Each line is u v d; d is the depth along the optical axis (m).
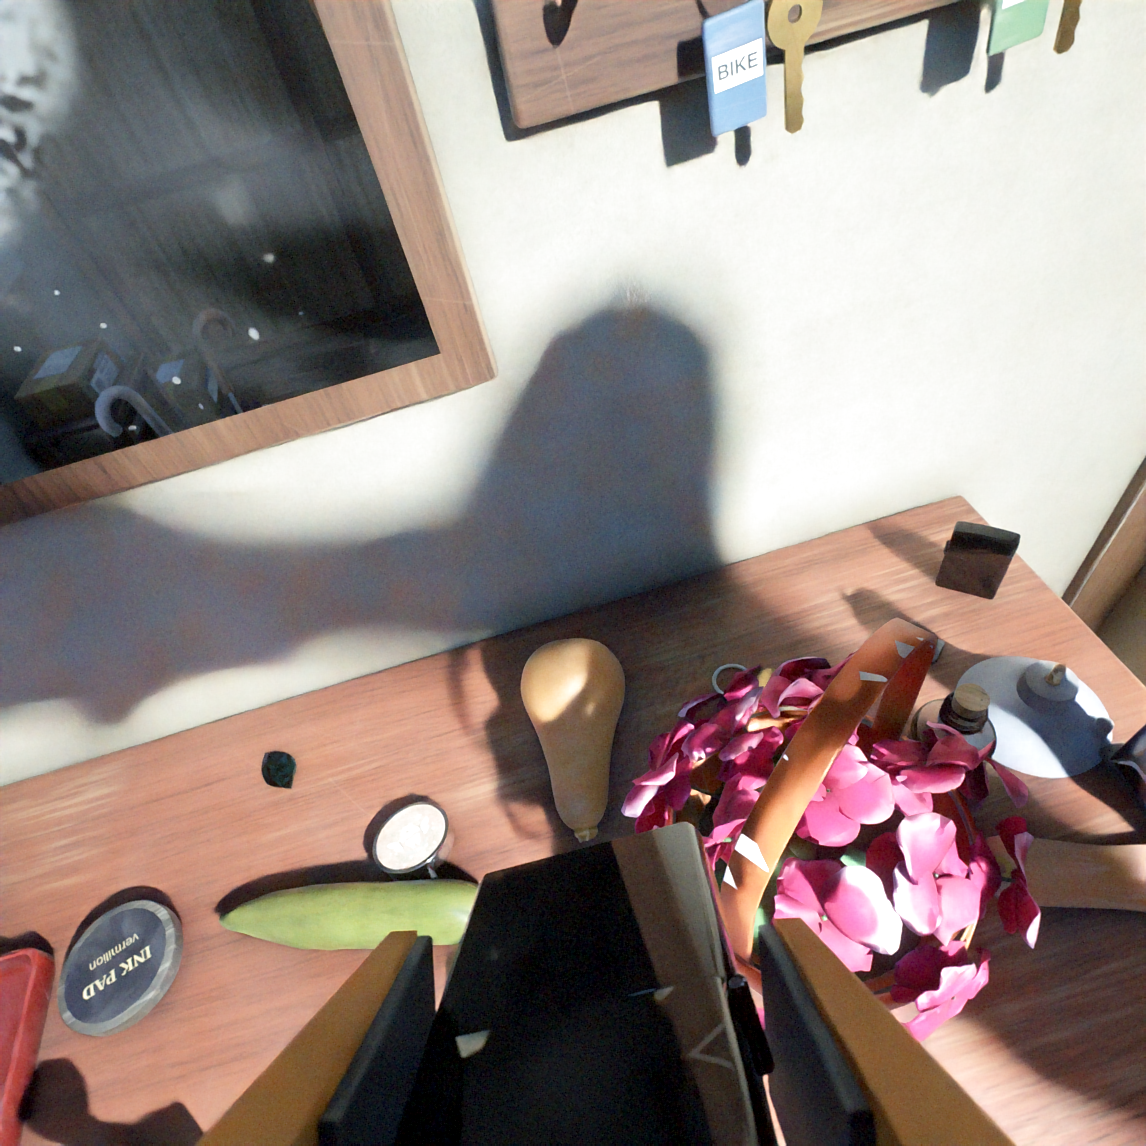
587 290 0.353
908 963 0.244
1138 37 0.326
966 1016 0.334
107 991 0.395
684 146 0.314
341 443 0.385
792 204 0.346
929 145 0.340
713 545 0.522
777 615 0.498
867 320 0.406
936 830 0.244
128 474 0.349
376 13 0.243
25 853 0.486
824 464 0.486
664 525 0.494
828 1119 0.061
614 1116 0.064
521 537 0.470
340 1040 0.066
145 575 0.420
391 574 0.467
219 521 0.404
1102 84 0.338
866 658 0.209
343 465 0.396
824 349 0.414
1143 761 0.349
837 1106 0.058
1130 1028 0.320
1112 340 0.464
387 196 0.285
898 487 0.523
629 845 0.108
